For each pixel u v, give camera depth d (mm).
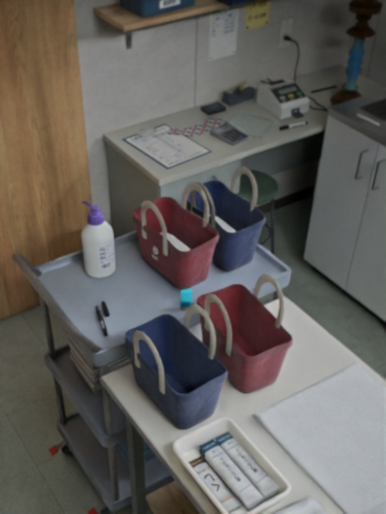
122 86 2814
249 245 1981
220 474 1523
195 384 1703
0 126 2579
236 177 2010
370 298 2996
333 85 3183
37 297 3189
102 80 2749
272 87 2952
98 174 3017
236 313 1830
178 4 2492
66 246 3096
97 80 2738
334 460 1561
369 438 1604
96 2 2542
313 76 3263
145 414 1682
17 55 2449
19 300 3143
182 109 3043
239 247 1956
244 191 3090
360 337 3023
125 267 2066
